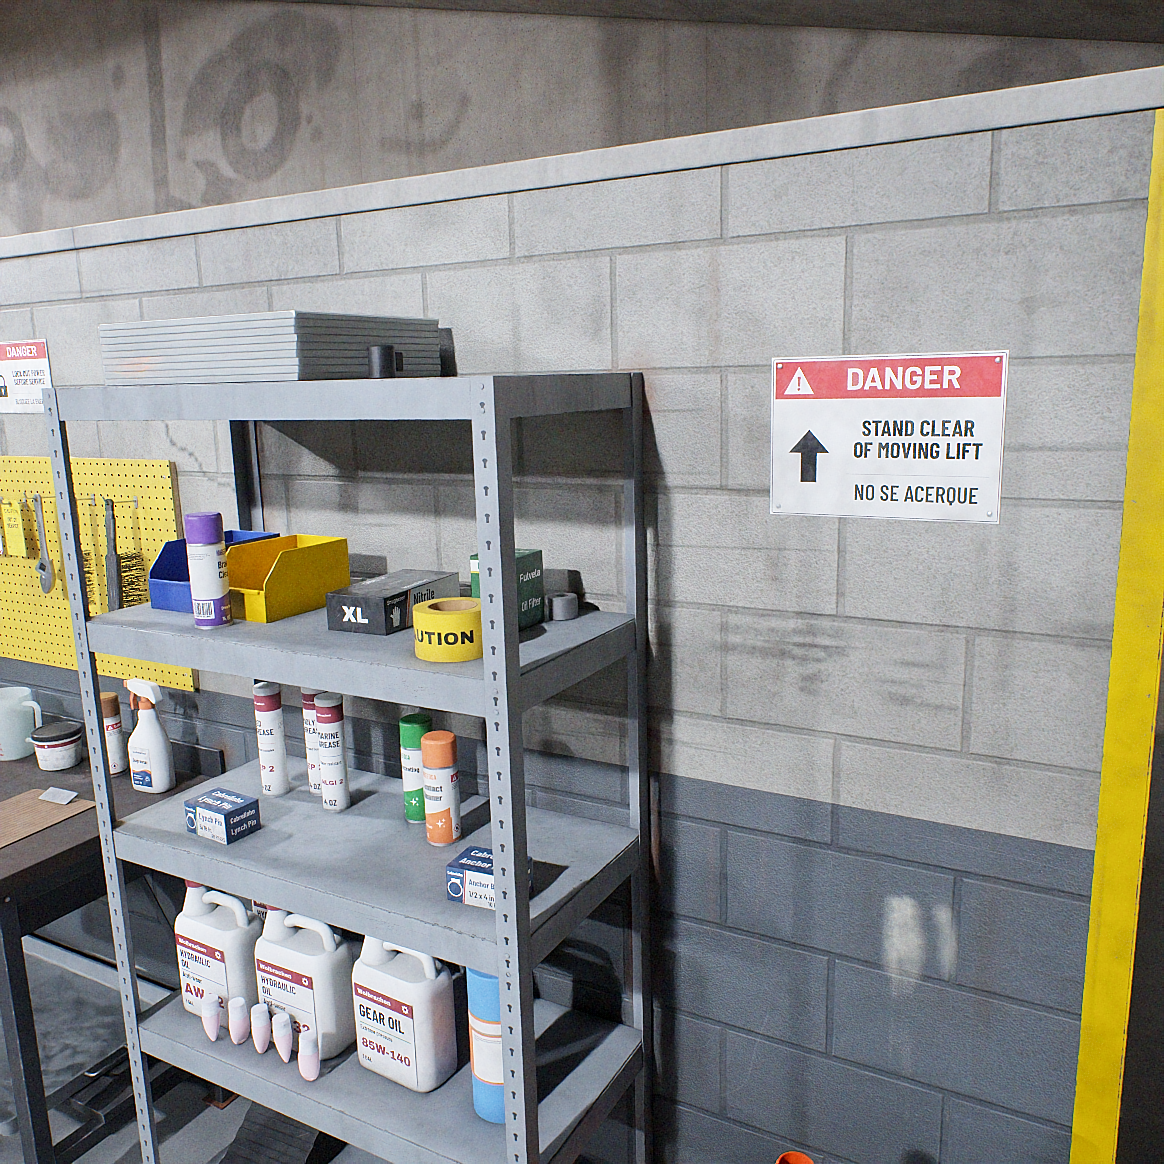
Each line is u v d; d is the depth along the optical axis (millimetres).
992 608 1547
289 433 2180
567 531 1888
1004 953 1639
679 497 1764
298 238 2066
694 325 1692
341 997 1954
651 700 1869
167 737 2418
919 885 1686
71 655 2675
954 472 1534
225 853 1873
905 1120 1780
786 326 1618
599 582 1875
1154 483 1407
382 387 1457
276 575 1855
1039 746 1552
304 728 2330
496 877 1524
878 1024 1771
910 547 1589
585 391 1589
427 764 1853
